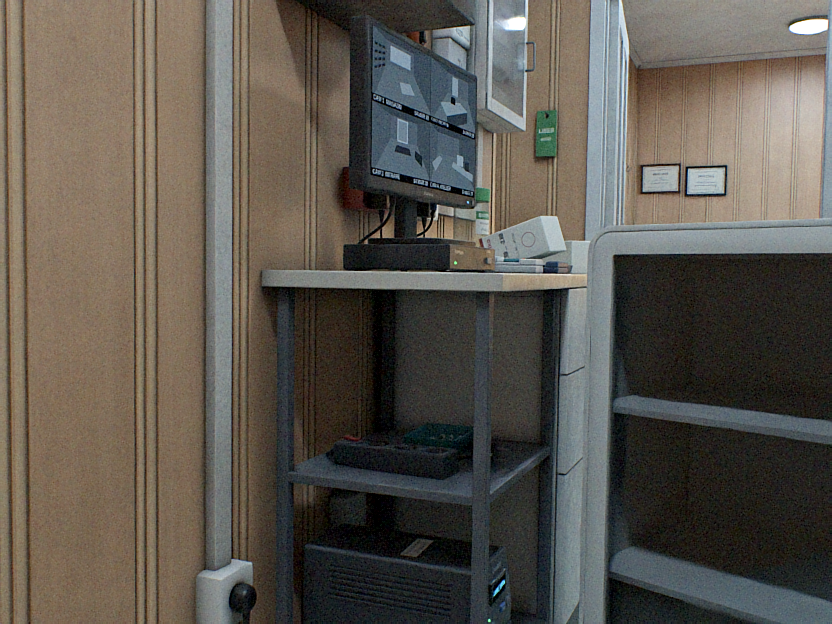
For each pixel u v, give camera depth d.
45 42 0.938
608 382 1.303
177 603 1.185
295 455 1.474
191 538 1.209
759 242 1.130
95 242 1.018
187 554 1.202
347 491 1.626
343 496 1.589
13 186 0.905
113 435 1.057
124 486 1.078
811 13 5.620
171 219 1.146
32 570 0.945
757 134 6.697
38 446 0.947
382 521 1.754
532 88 3.650
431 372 1.723
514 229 1.839
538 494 1.643
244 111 1.297
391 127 1.329
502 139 3.715
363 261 1.386
